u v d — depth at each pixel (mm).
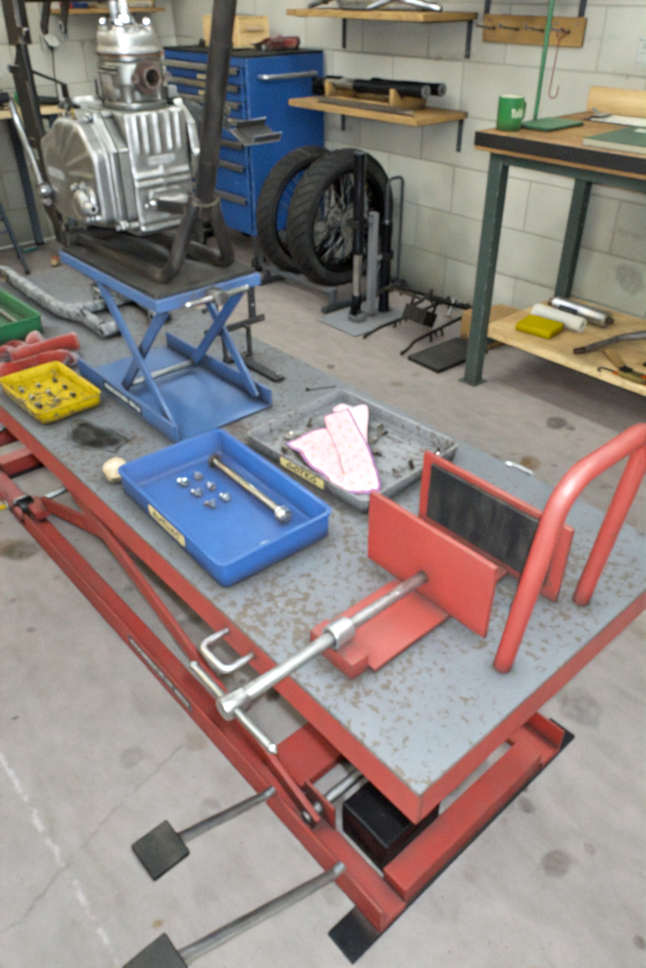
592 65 2581
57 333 1796
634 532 1148
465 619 963
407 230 3522
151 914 1196
